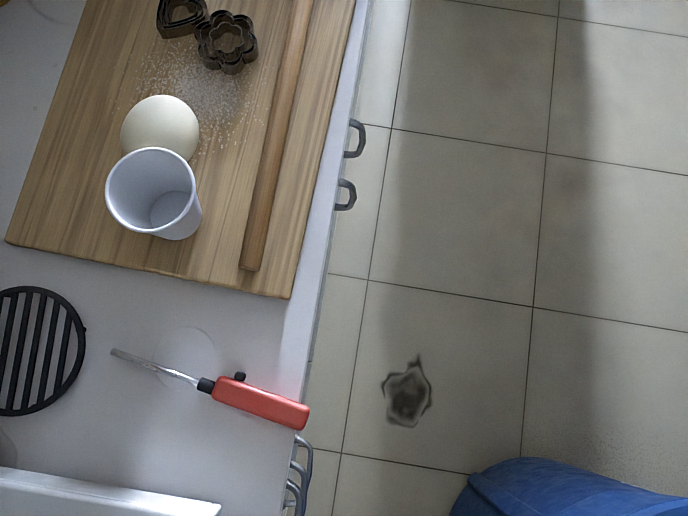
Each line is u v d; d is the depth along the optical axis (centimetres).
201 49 63.6
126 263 59.0
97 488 52.0
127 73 63.9
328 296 146.8
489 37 164.8
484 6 167.1
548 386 142.8
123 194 53.8
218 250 59.5
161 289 60.0
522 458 134.1
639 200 154.4
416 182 154.3
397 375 142.7
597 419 141.2
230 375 58.2
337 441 138.8
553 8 167.4
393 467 137.7
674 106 160.9
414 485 136.9
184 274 58.8
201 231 59.9
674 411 142.0
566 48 164.5
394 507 135.7
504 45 164.3
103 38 64.8
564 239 151.5
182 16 65.6
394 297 147.1
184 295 59.9
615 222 152.8
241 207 60.6
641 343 145.6
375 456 138.2
